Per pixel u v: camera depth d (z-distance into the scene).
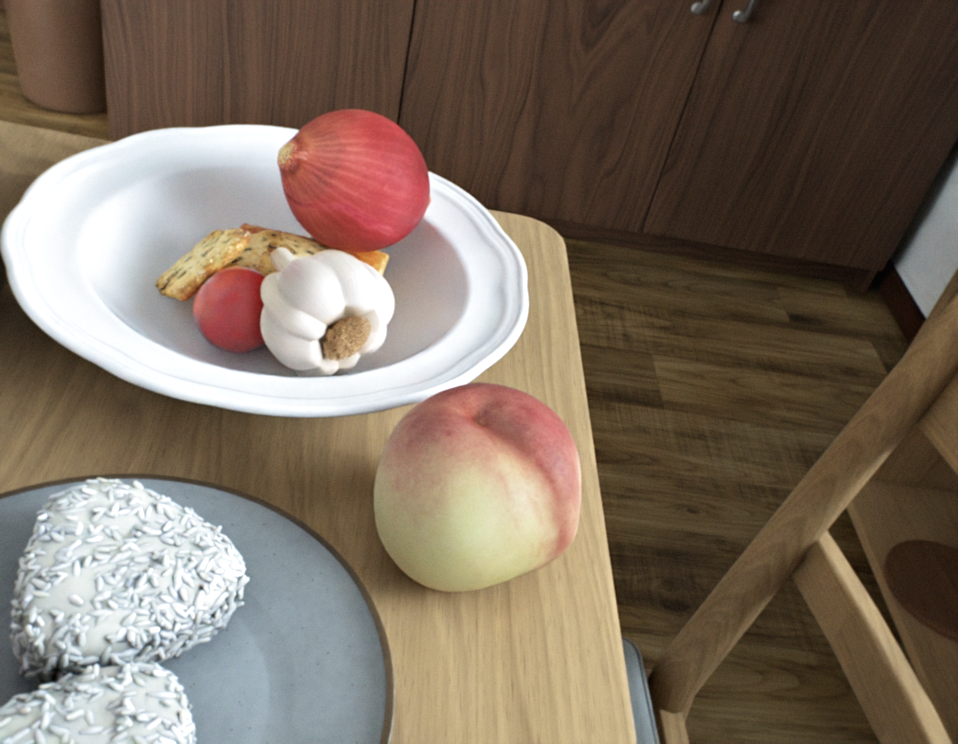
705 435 1.653
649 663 1.278
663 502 1.510
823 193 1.939
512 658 0.389
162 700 0.306
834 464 0.606
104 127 2.022
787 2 1.714
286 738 0.335
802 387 1.814
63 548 0.337
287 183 0.487
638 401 1.687
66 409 0.444
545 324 0.567
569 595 0.419
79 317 0.426
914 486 1.552
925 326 1.373
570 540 0.390
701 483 1.560
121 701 0.302
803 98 1.819
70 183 0.499
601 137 1.858
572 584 0.424
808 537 0.634
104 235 0.490
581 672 0.391
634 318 1.880
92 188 0.504
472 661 0.385
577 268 1.977
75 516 0.346
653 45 1.753
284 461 0.445
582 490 0.468
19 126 0.614
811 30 1.744
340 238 0.498
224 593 0.345
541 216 2.028
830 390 1.824
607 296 1.920
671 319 1.902
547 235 0.644
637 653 0.742
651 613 1.341
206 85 1.790
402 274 0.546
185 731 0.302
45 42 1.939
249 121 1.832
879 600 1.446
